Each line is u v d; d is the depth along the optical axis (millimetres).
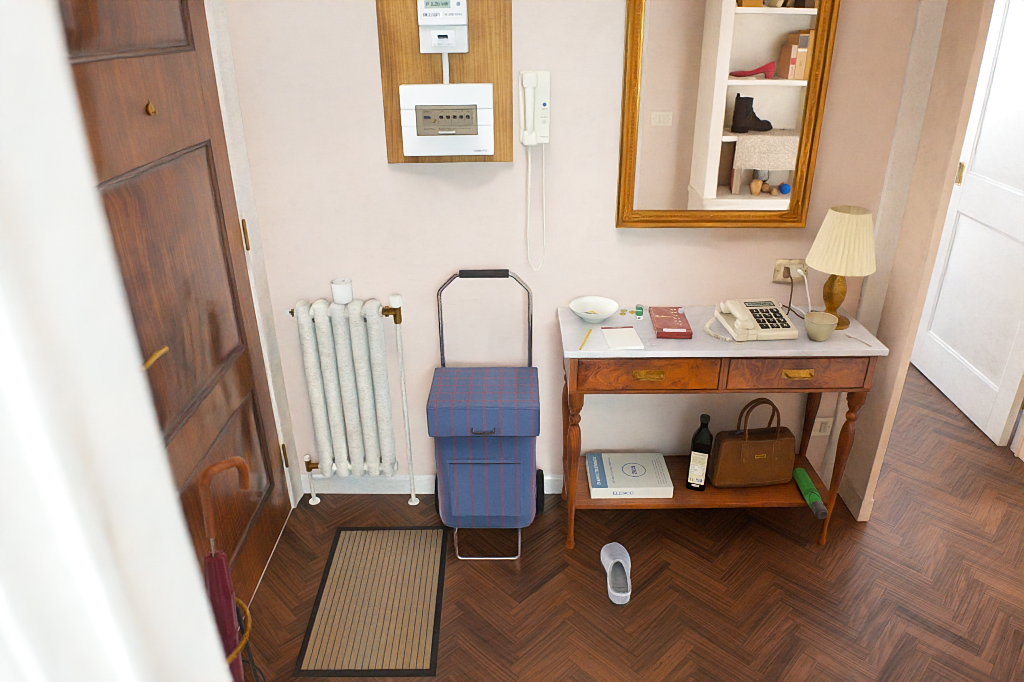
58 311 332
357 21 1999
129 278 1526
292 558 2391
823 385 2125
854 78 2051
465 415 2118
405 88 2028
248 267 2220
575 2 1973
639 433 2606
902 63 2029
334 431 2509
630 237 2277
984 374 3061
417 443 2633
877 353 2053
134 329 1549
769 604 2174
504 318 2406
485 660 1999
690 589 2242
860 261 2051
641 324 2235
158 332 1655
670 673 1947
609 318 2283
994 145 2971
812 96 2061
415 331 2431
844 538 2446
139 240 1568
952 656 1961
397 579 2296
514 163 2176
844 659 1970
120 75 1470
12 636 299
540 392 2532
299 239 2288
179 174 1759
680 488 2429
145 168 1593
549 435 2612
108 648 363
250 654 1611
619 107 2099
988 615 2095
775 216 2224
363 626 2113
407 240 2288
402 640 2060
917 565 2310
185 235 1795
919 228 2122
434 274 2339
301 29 2008
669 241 2281
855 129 2117
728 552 2396
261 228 2273
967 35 1850
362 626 2109
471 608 2182
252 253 2228
